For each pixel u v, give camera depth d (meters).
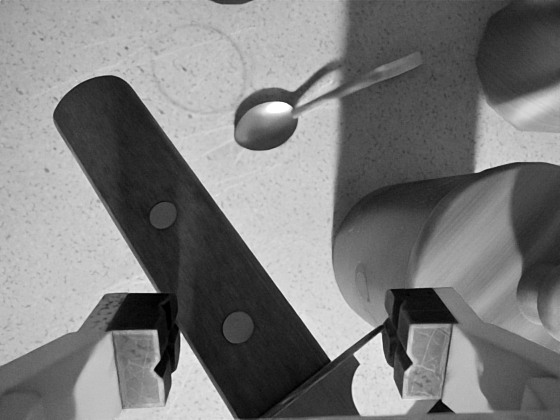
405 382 0.086
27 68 0.257
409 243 0.179
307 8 0.284
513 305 0.166
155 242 0.104
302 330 0.095
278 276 0.284
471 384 0.081
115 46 0.265
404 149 0.297
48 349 0.073
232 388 0.091
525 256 0.167
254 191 0.280
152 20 0.268
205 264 0.101
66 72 0.261
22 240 0.258
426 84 0.299
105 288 0.266
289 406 0.094
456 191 0.168
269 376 0.091
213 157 0.276
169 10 0.270
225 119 0.277
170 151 0.113
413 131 0.298
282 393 0.090
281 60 0.282
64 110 0.120
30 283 0.259
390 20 0.294
